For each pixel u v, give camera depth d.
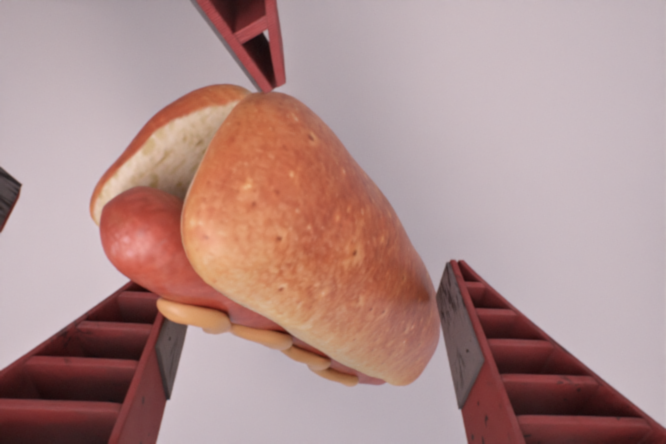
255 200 0.082
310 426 0.304
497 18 0.278
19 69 0.259
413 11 0.273
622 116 0.294
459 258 0.297
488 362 0.110
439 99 0.282
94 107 0.265
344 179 0.097
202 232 0.080
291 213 0.085
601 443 0.104
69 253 0.275
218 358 0.292
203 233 0.080
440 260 0.296
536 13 0.280
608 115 0.293
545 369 0.121
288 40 0.269
